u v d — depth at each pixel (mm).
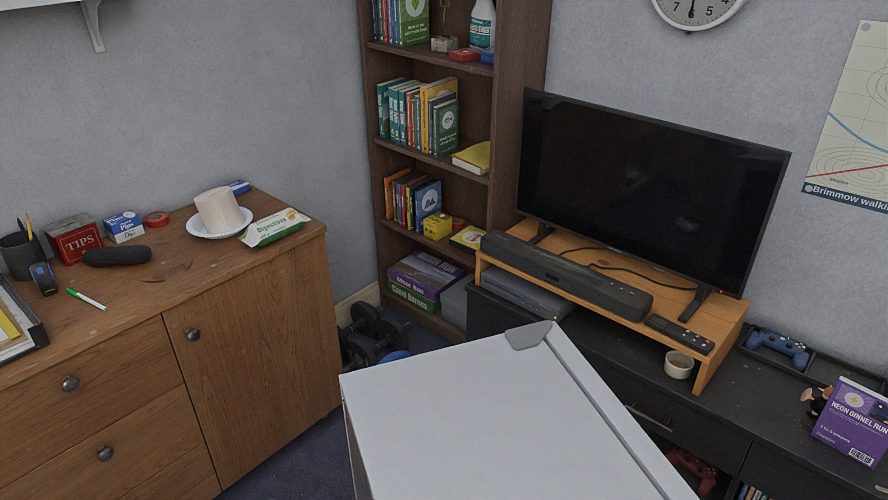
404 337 2250
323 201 2132
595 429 957
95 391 1287
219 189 1571
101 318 1281
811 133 1418
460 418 976
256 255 1494
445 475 883
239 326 1531
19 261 1365
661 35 1559
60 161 1427
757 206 1370
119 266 1451
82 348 1221
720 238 1463
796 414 1438
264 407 1715
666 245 1574
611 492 859
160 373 1398
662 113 1646
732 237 1441
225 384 1567
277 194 1962
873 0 1238
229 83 1687
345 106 2048
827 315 1572
